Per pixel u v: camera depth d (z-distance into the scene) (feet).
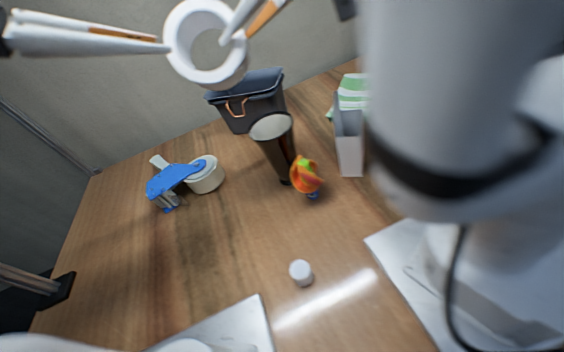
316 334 1.065
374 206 1.423
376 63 0.300
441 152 0.287
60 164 2.615
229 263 1.417
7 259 3.171
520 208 0.412
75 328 1.391
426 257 0.982
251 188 1.796
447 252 0.880
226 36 0.982
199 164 1.849
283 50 2.621
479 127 0.243
